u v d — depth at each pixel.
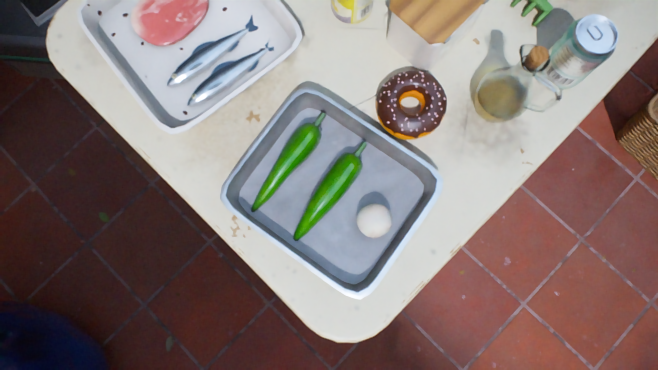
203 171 0.739
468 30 0.746
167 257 1.420
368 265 0.701
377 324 0.689
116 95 0.766
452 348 1.349
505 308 1.364
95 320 1.393
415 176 0.723
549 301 1.364
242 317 1.382
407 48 0.727
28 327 1.115
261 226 0.697
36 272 1.424
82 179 1.472
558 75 0.704
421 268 0.702
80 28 0.789
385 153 0.729
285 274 0.706
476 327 1.357
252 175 0.731
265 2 0.772
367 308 0.694
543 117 0.738
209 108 0.753
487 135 0.735
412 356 1.348
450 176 0.726
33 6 1.242
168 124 0.738
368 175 0.726
